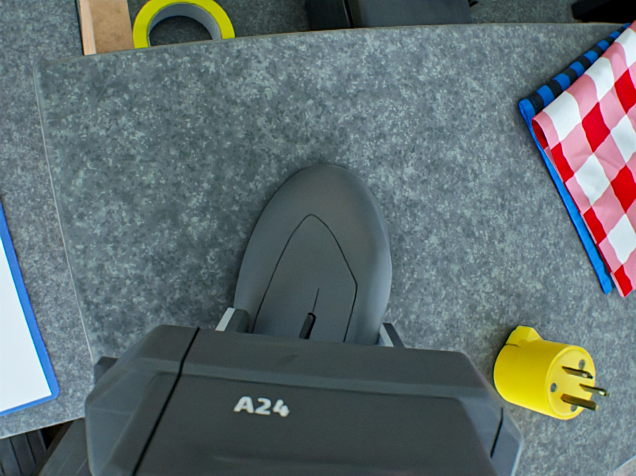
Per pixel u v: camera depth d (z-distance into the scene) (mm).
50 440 1124
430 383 132
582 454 321
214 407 115
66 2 516
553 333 313
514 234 304
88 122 218
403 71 281
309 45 260
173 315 228
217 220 238
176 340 140
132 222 224
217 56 242
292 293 207
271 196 249
